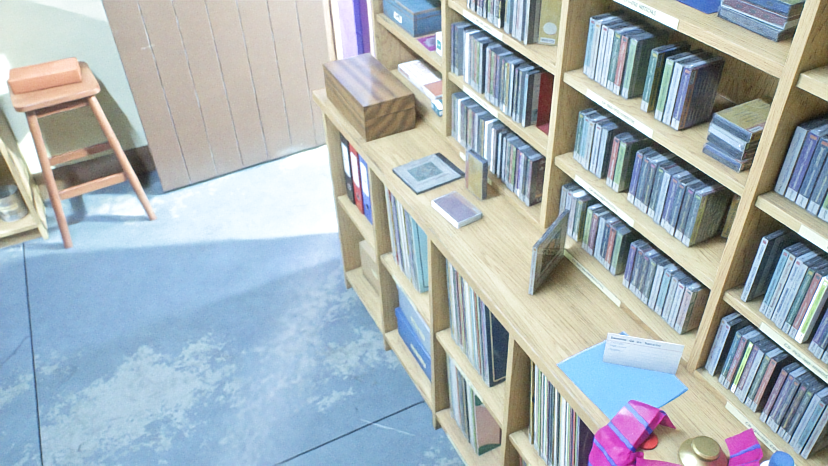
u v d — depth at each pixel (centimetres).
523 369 145.7
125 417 218.3
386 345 234.2
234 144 316.3
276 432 211.9
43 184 309.7
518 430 159.2
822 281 92.6
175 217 299.8
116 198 312.5
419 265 191.0
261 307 254.6
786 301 99.0
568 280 141.0
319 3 299.3
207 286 264.6
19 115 289.4
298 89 316.9
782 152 93.6
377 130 185.4
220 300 258.3
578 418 130.9
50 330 249.2
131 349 240.7
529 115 148.0
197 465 203.9
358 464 202.3
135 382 229.2
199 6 275.6
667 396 117.7
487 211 160.1
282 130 324.5
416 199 164.8
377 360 232.9
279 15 293.6
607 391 119.0
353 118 189.7
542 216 150.5
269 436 210.9
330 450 206.3
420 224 160.2
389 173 173.9
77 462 206.3
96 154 313.2
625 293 134.9
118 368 234.2
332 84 197.6
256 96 308.7
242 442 209.5
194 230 292.2
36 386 230.0
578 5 121.4
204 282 266.4
